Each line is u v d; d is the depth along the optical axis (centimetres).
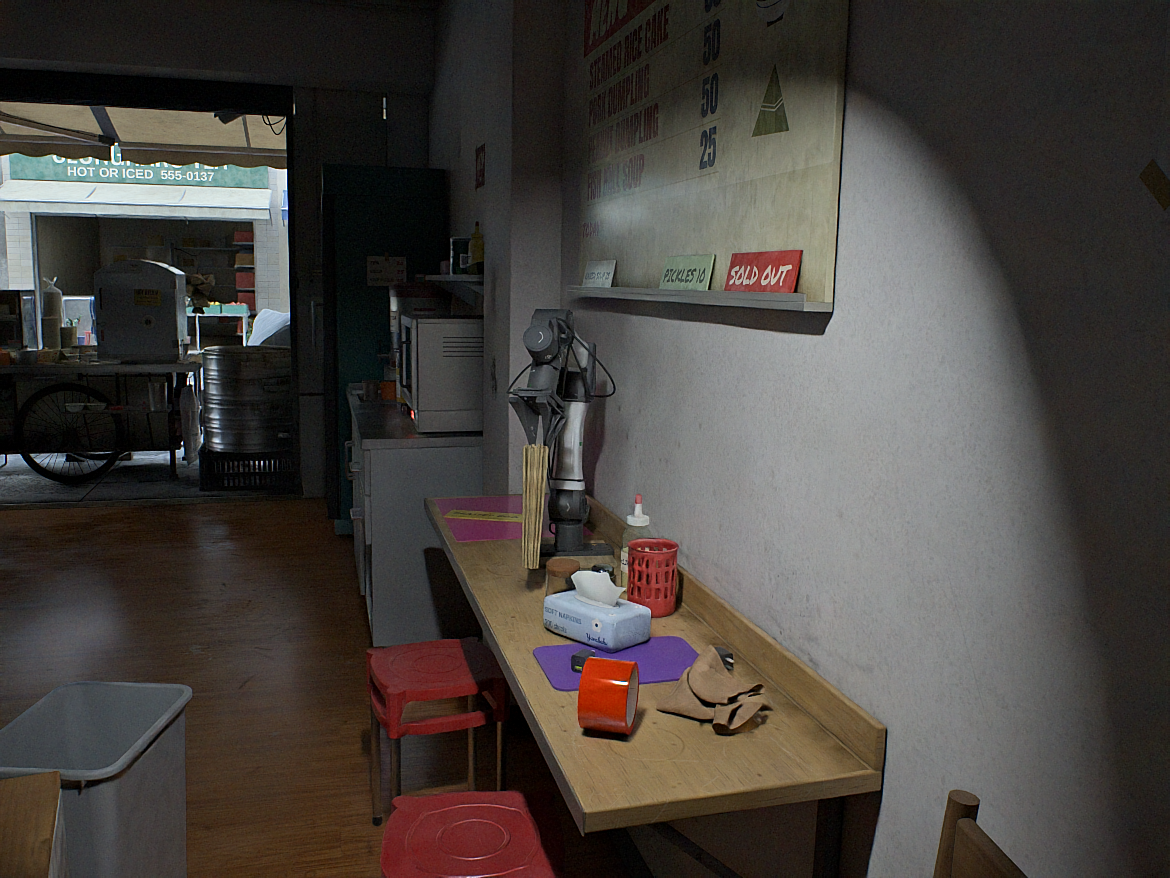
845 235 130.2
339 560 476.3
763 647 153.4
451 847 156.1
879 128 121.6
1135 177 83.4
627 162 214.1
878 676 124.7
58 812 110.0
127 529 523.5
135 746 179.7
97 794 171.7
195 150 814.6
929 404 113.1
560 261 280.7
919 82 113.2
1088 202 88.7
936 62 110.0
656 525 206.1
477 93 414.7
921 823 116.0
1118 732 86.6
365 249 493.8
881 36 120.5
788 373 147.0
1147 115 81.9
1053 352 93.6
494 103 295.0
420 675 224.5
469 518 249.0
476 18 413.7
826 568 137.1
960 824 89.4
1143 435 83.4
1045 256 94.3
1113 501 86.8
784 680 146.6
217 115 589.2
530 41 268.5
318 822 245.5
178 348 655.5
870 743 123.7
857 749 126.7
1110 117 85.9
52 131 753.3
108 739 208.2
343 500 510.7
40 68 522.3
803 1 136.0
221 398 613.2
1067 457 92.1
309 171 577.2
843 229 130.6
